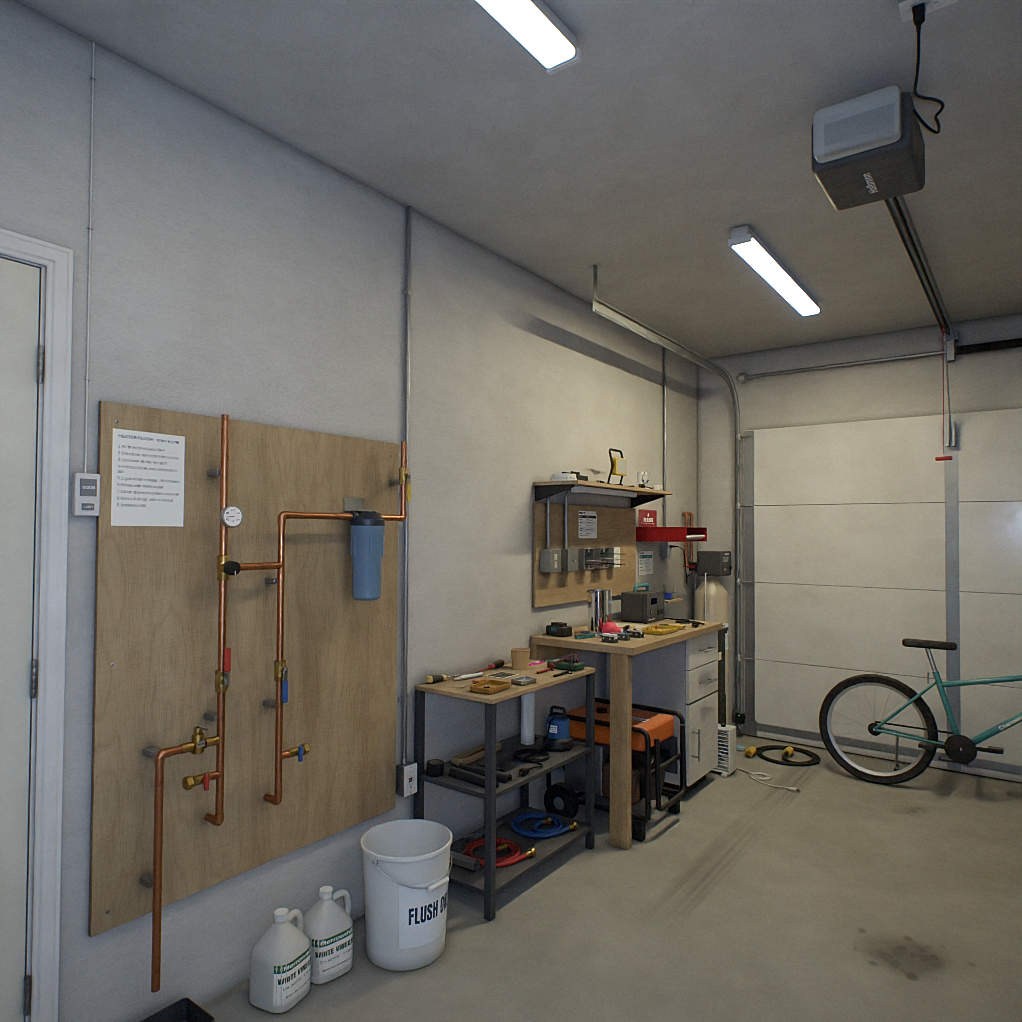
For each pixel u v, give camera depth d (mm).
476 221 2937
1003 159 2428
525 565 3452
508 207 2809
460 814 3045
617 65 1953
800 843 3220
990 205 2767
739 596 5000
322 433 2447
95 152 1876
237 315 2208
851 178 2108
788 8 1737
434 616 2923
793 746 4694
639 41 1857
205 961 2104
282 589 2225
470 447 3121
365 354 2632
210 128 2141
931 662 3920
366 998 2132
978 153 2391
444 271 2992
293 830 2337
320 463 2439
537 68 1967
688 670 3737
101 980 1870
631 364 4390
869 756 4481
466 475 3097
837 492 4622
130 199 1948
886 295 3813
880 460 4476
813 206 2784
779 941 2444
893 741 4400
